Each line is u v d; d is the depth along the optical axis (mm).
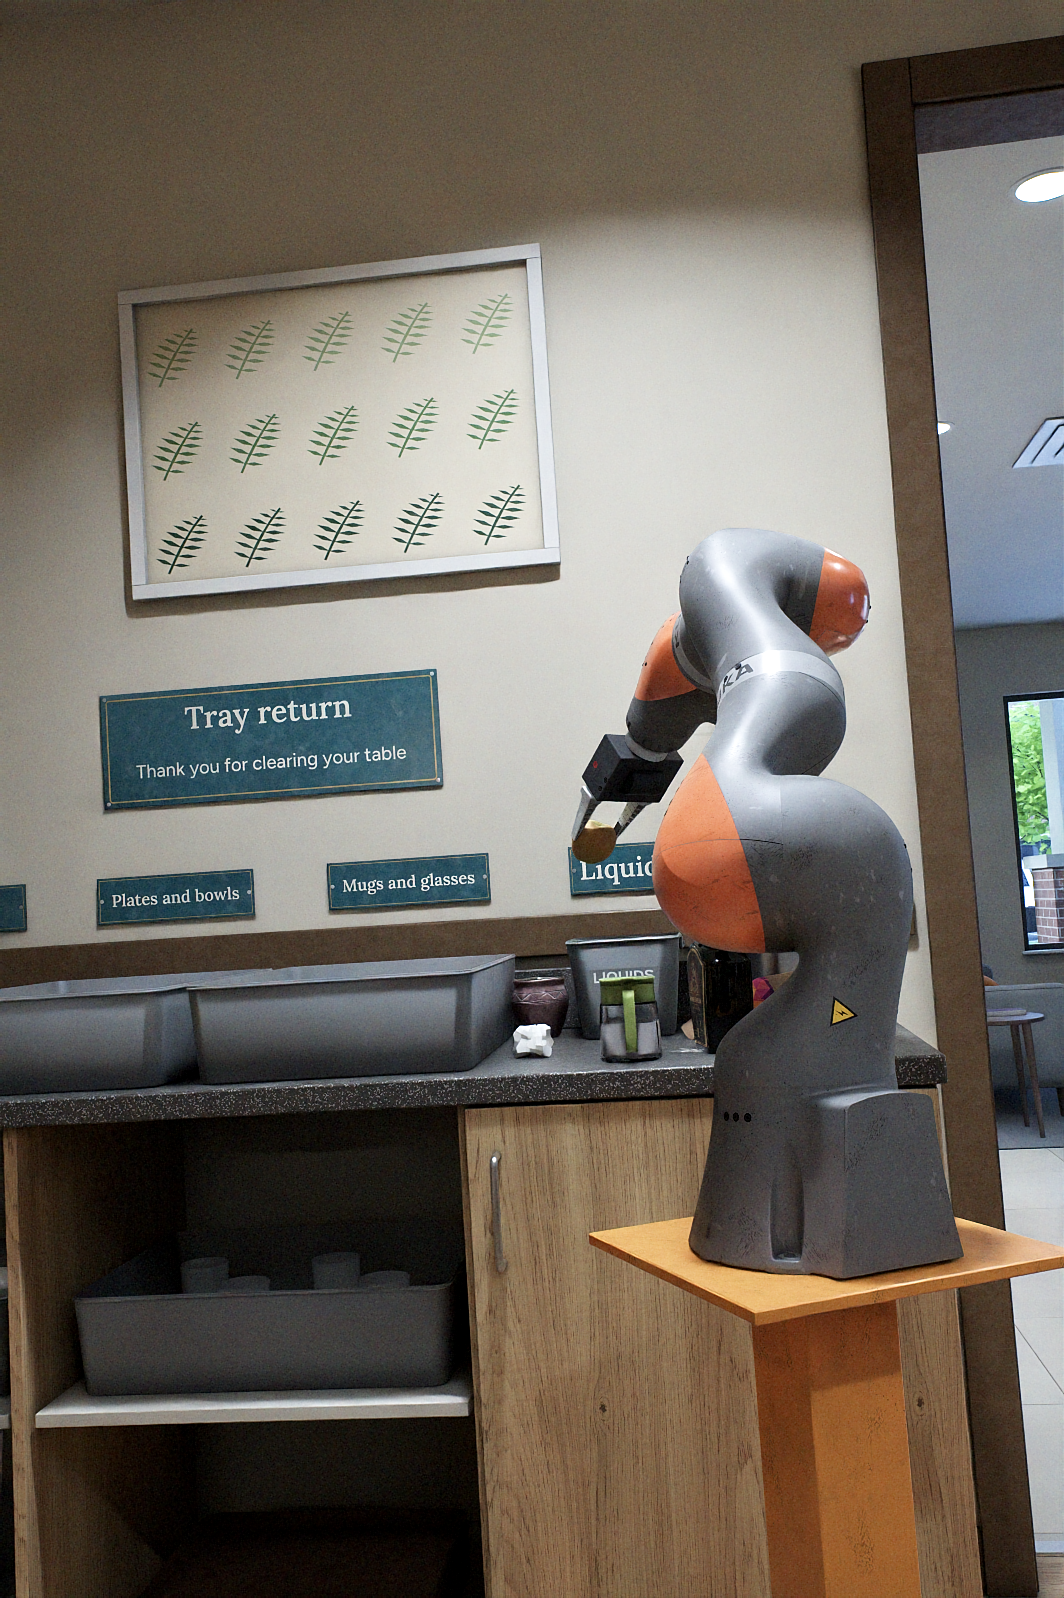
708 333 2420
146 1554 2181
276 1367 1869
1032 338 4427
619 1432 1729
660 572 2405
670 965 2124
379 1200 2386
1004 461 5714
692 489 2407
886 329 2368
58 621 2530
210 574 2491
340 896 2434
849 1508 1295
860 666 2356
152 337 2530
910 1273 1233
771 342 2406
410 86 2509
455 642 2441
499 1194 1732
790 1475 1328
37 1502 1861
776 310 2408
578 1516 1729
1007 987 6568
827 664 1507
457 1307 1914
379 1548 2078
